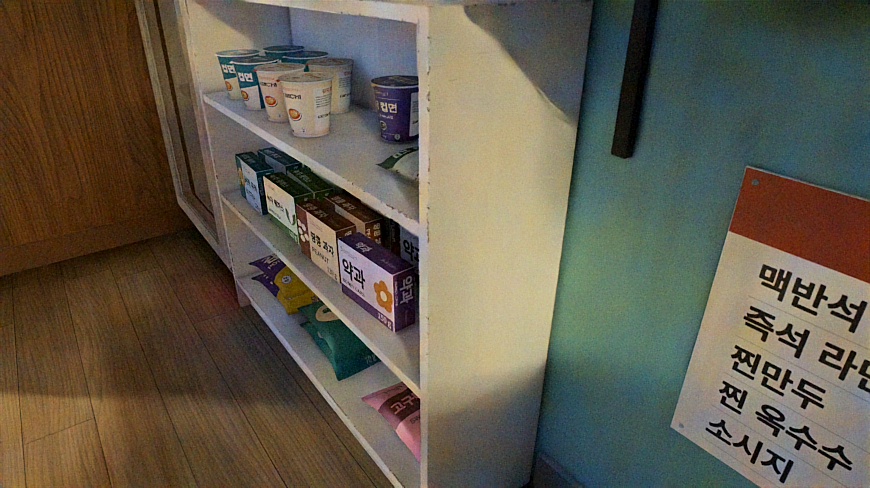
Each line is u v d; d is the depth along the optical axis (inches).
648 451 30.80
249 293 56.96
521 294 30.74
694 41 22.45
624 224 27.96
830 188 19.76
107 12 63.84
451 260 26.11
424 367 28.36
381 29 40.12
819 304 21.03
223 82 51.08
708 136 23.09
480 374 31.29
